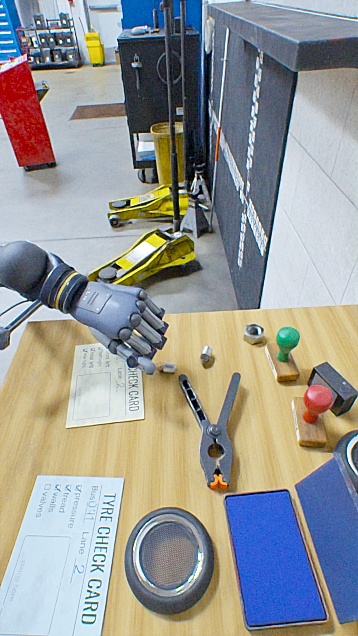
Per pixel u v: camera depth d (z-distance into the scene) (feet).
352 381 1.620
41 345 1.885
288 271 3.576
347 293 2.345
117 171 11.804
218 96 7.625
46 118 17.374
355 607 0.941
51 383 1.696
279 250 3.851
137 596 1.045
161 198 8.717
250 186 4.933
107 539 1.188
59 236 8.796
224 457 1.330
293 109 3.194
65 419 1.547
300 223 3.161
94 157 12.927
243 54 4.966
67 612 1.054
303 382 1.630
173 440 1.451
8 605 1.074
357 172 2.144
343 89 2.274
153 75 8.910
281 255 3.787
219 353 1.785
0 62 27.668
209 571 1.072
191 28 9.416
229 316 1.981
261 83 4.083
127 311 1.425
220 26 6.907
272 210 3.909
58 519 1.241
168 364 1.680
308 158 2.899
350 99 2.192
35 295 1.518
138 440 1.458
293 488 1.288
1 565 1.156
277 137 3.571
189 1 10.270
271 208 3.927
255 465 1.358
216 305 6.613
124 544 1.182
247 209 5.218
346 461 1.285
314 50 1.648
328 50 1.650
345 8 2.236
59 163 12.642
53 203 10.219
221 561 1.134
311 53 1.655
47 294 1.481
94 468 1.379
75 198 10.397
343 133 2.295
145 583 1.051
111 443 1.454
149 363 1.391
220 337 1.866
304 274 3.127
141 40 8.425
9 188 11.185
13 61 10.754
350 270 2.289
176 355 1.789
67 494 1.303
